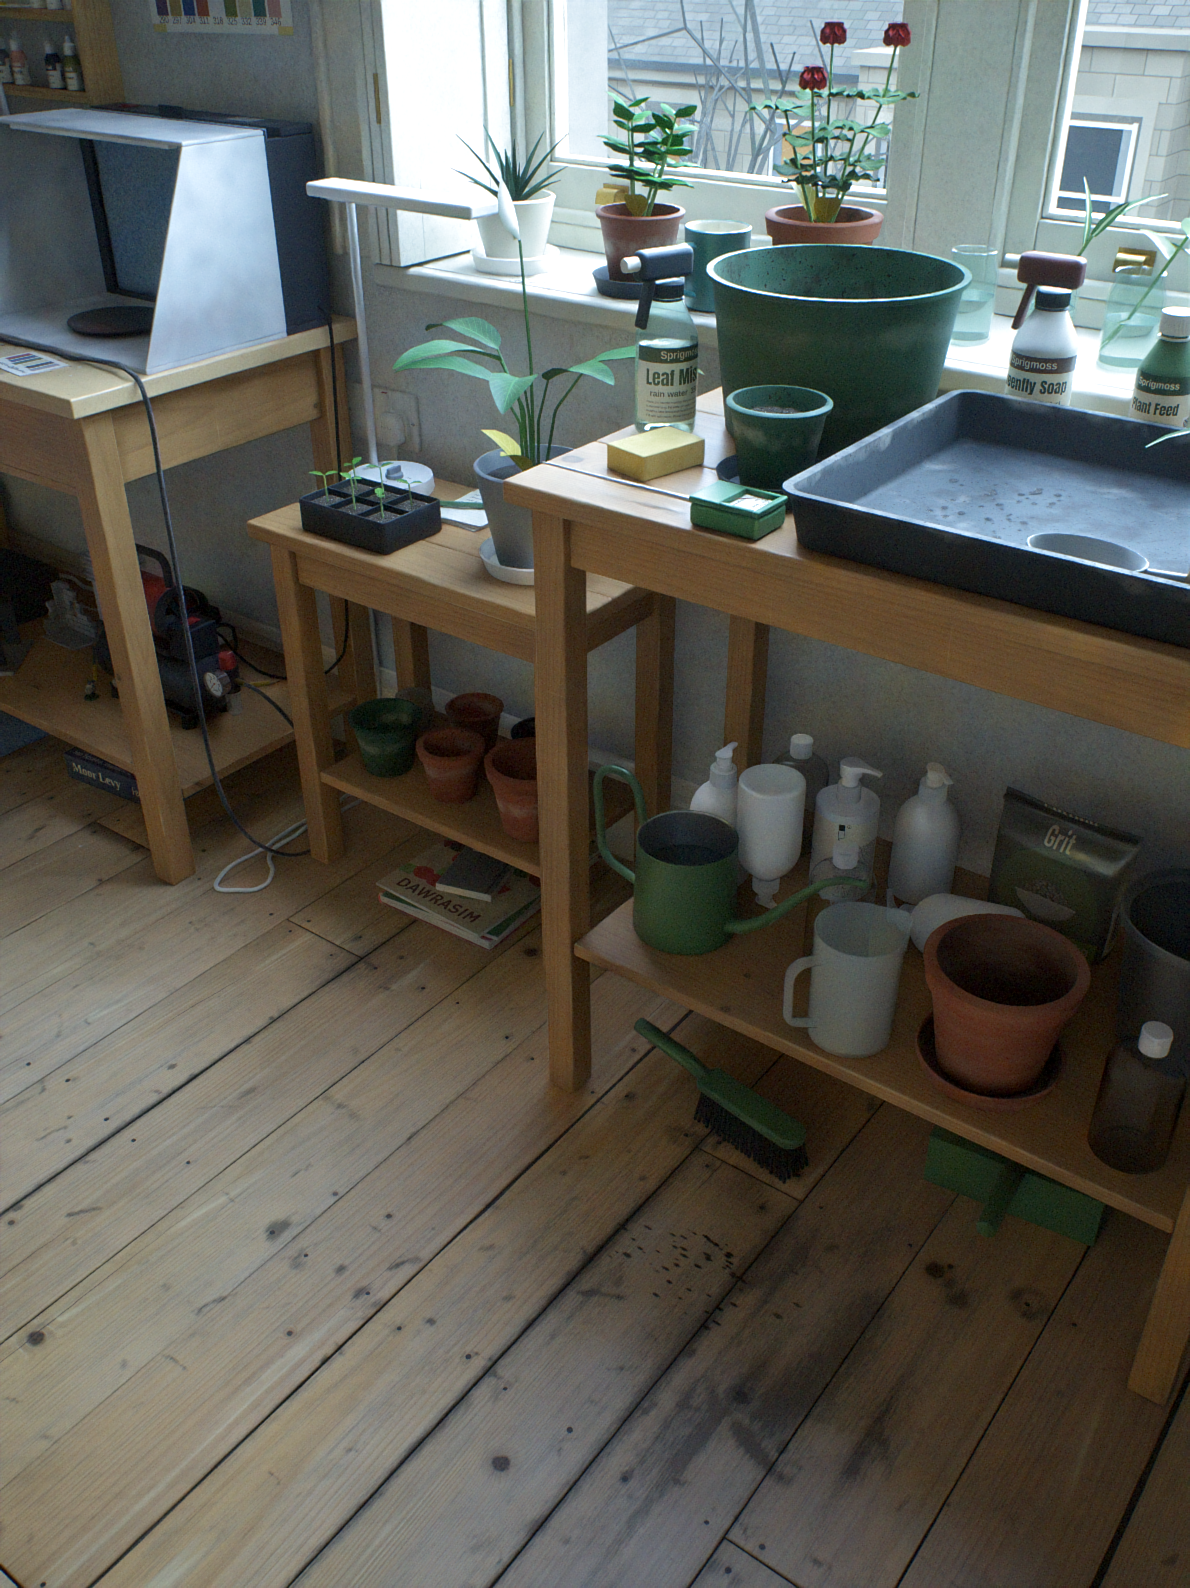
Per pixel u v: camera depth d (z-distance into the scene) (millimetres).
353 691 2396
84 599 2734
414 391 2118
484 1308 1535
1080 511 1323
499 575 1789
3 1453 1392
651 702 1978
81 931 2098
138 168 2072
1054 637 1126
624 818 2215
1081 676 1154
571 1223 1634
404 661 2259
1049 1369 1471
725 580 1328
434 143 1953
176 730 2302
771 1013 1579
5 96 2388
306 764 2156
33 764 2505
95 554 1922
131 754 2098
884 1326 1516
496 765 1985
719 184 1936
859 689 1870
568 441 1983
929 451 1440
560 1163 1711
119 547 1914
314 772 2153
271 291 1978
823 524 1223
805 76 1572
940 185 1739
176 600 2248
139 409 1887
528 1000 1966
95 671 2463
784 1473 1374
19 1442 1402
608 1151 1728
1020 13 1601
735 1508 1344
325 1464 1382
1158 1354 1406
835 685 1890
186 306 1874
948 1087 1452
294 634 2034
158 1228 1628
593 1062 1861
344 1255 1596
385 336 2105
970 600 1164
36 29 2271
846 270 1570
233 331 1947
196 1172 1700
